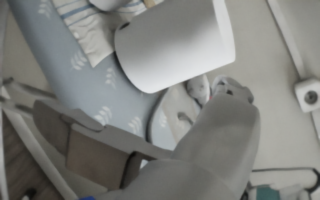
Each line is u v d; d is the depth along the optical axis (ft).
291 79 2.204
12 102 1.707
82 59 0.901
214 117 0.453
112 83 1.000
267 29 2.102
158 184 0.290
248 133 0.430
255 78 2.311
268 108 2.384
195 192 0.288
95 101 0.888
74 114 0.498
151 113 1.144
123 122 0.976
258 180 2.739
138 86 1.083
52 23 0.827
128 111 1.025
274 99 2.330
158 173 0.316
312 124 2.297
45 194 3.689
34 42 0.796
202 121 0.449
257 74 2.291
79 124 0.476
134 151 0.445
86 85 0.876
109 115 0.924
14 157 3.470
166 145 1.171
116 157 0.438
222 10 1.004
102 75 0.966
